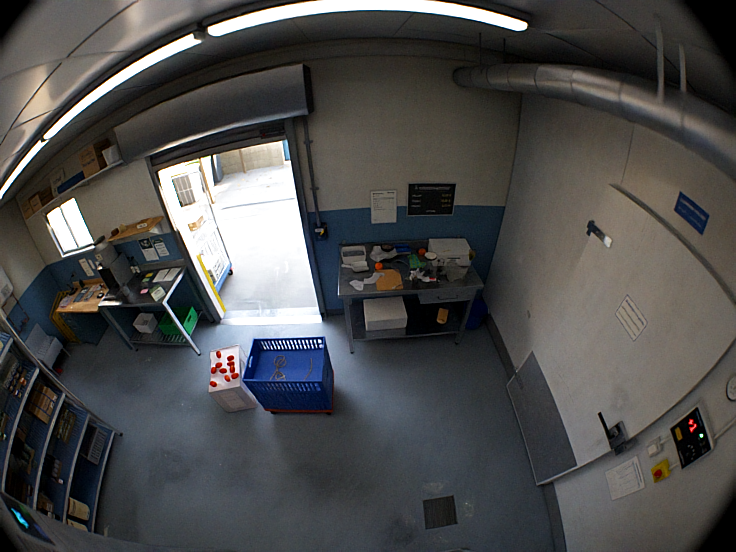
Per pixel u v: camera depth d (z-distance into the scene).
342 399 2.295
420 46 1.352
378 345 2.742
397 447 1.919
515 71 0.837
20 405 0.660
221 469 1.743
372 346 2.737
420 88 1.603
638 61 0.383
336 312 3.080
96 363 2.488
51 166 1.426
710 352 0.325
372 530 1.399
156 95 1.382
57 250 2.202
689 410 0.379
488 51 1.349
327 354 2.117
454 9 0.561
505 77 0.931
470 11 0.556
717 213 0.292
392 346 2.720
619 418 0.822
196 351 2.630
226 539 1.259
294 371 1.993
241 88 1.294
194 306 2.969
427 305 2.816
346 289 2.135
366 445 1.952
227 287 3.607
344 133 1.836
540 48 0.932
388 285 2.136
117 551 0.298
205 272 2.780
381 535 1.363
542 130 1.452
